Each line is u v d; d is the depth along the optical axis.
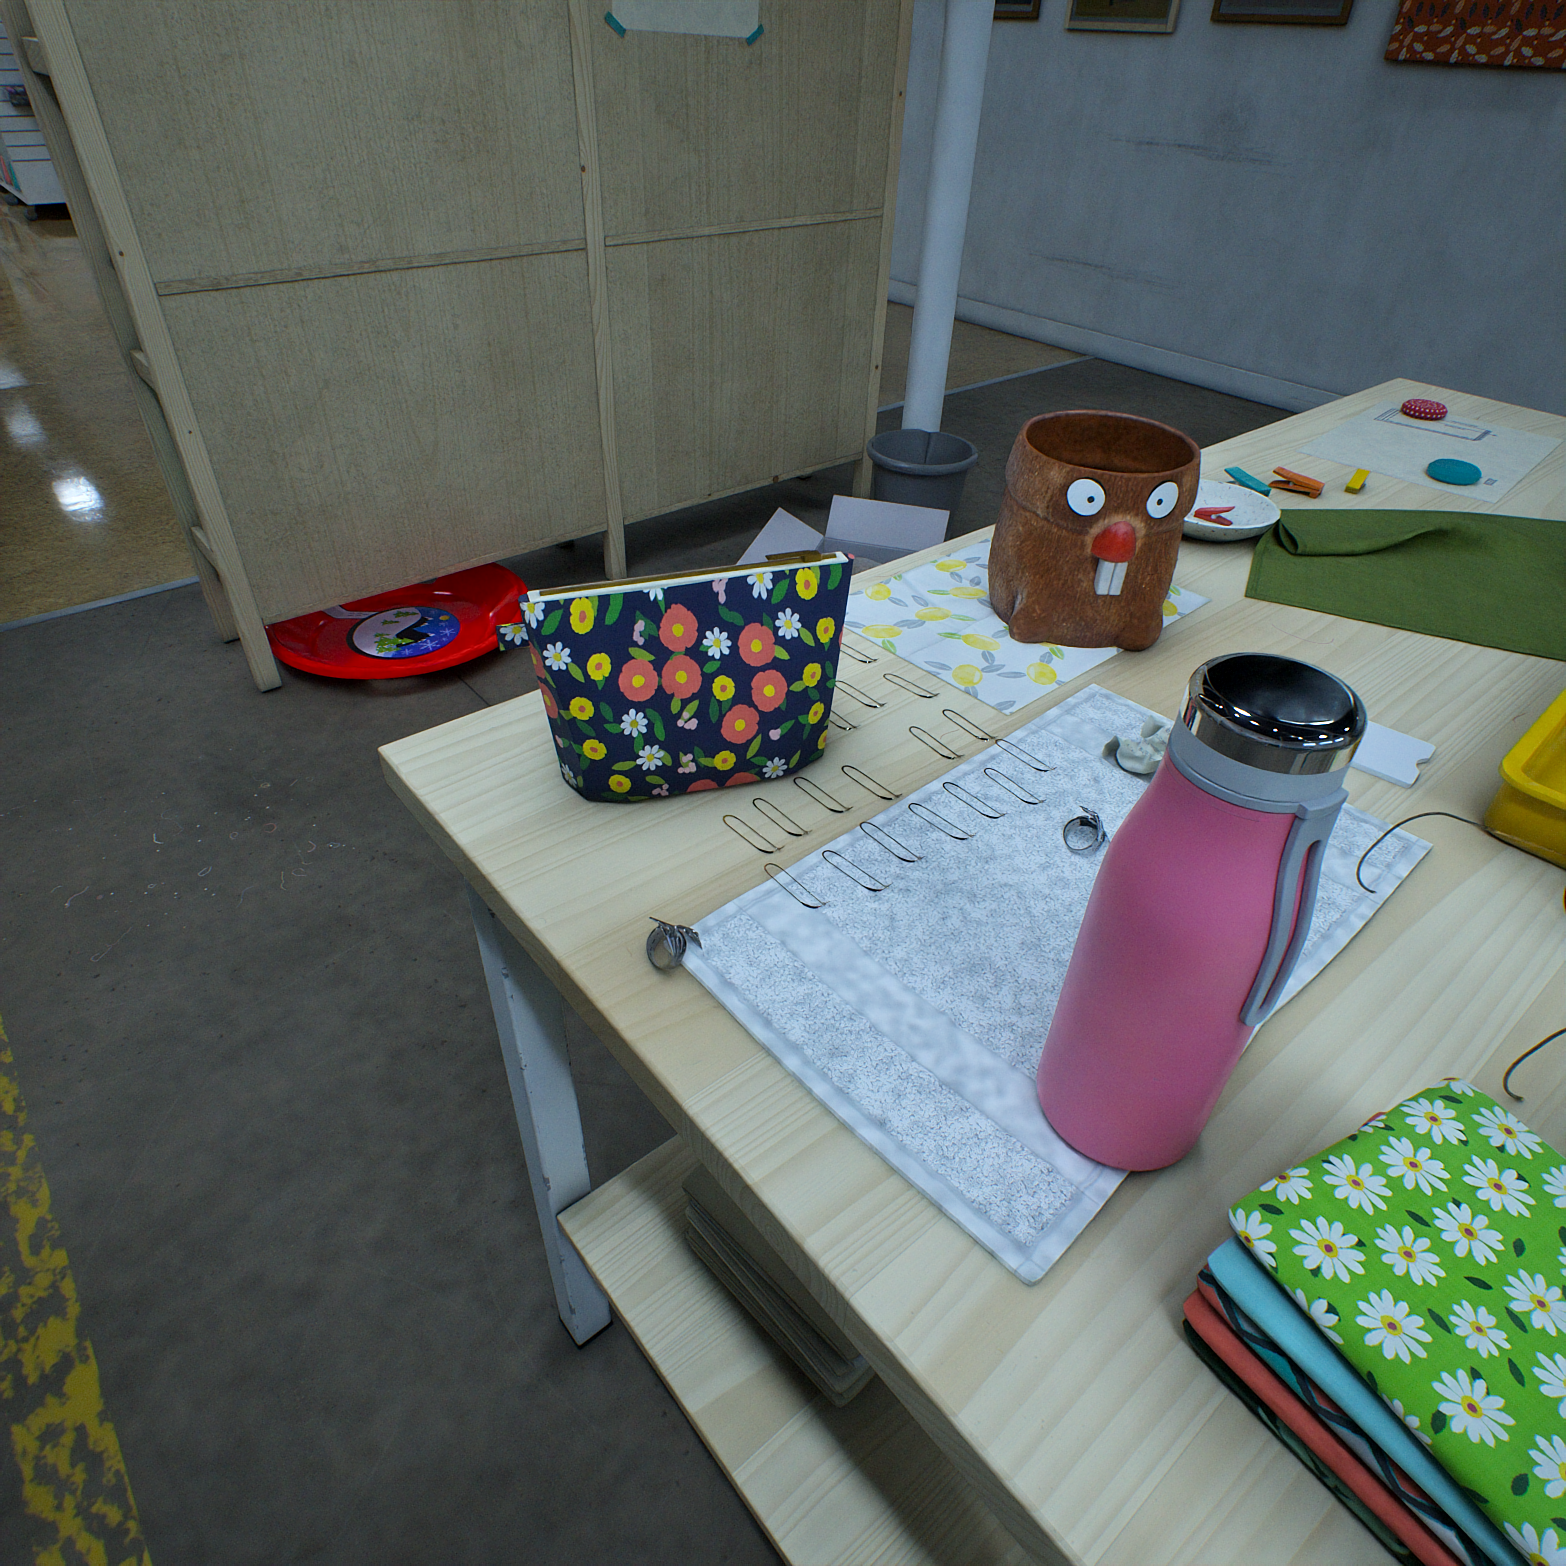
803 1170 0.423
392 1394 1.073
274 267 1.774
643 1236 0.924
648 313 2.284
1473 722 0.714
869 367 2.800
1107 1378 0.361
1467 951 0.535
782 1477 0.775
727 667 0.587
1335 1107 0.455
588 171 2.039
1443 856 0.596
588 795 0.608
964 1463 0.354
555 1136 0.879
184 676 2.188
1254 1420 0.352
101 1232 1.204
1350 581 0.888
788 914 0.537
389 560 2.177
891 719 0.696
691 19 2.024
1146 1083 0.382
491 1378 1.089
